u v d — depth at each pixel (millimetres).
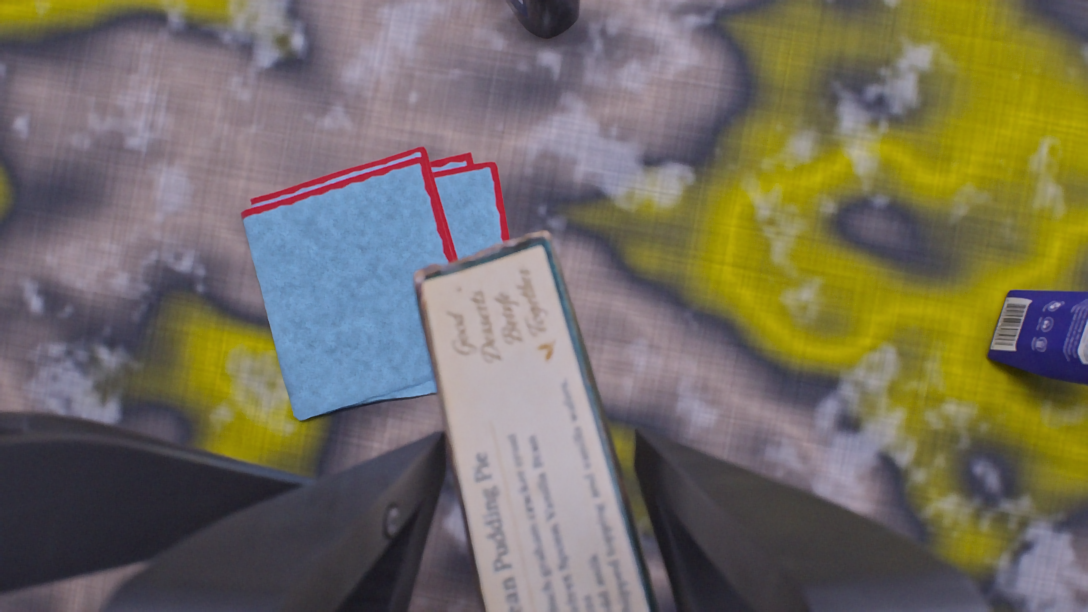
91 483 86
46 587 426
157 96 422
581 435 130
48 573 81
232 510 104
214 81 420
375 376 405
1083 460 392
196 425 421
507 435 132
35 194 427
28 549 79
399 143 414
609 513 123
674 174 405
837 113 400
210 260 420
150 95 422
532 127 409
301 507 93
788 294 401
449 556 412
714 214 404
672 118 405
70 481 84
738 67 403
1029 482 394
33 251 427
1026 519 394
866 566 72
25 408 427
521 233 410
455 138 412
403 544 117
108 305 424
